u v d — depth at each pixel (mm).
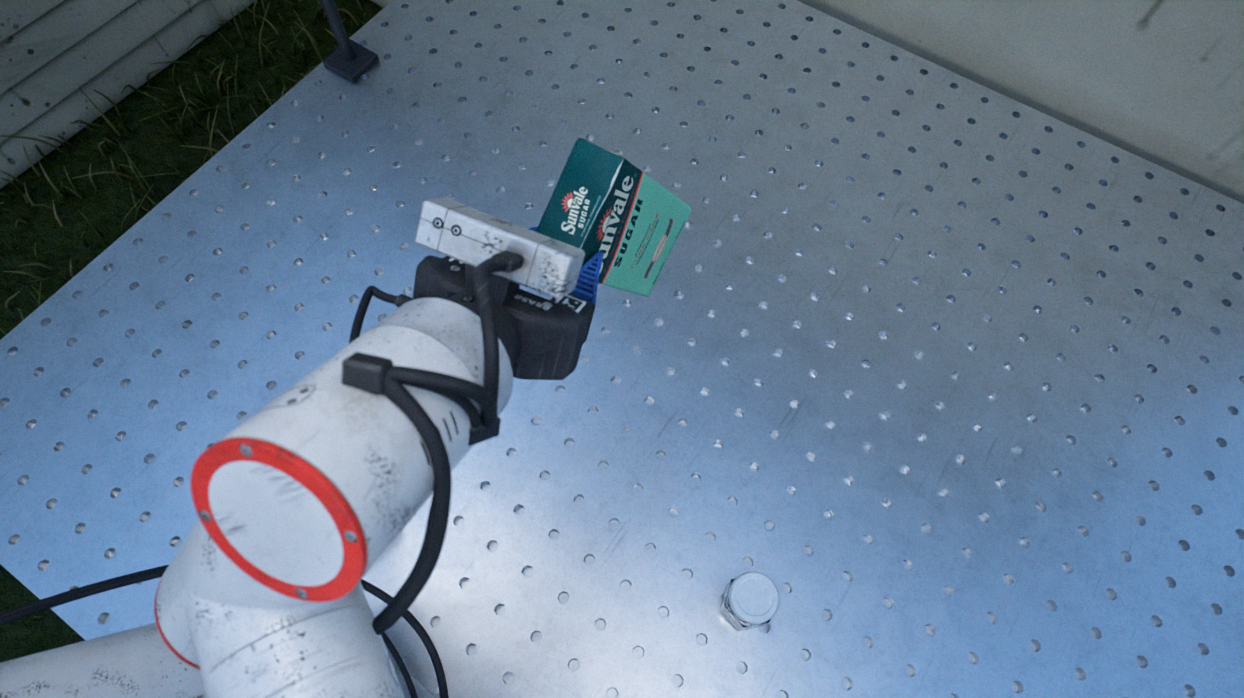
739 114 1164
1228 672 835
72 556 878
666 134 1146
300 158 1122
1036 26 1175
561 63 1205
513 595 863
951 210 1091
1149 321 1017
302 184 1102
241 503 306
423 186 1102
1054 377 982
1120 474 928
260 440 289
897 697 821
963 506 910
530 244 411
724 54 1216
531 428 947
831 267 1052
